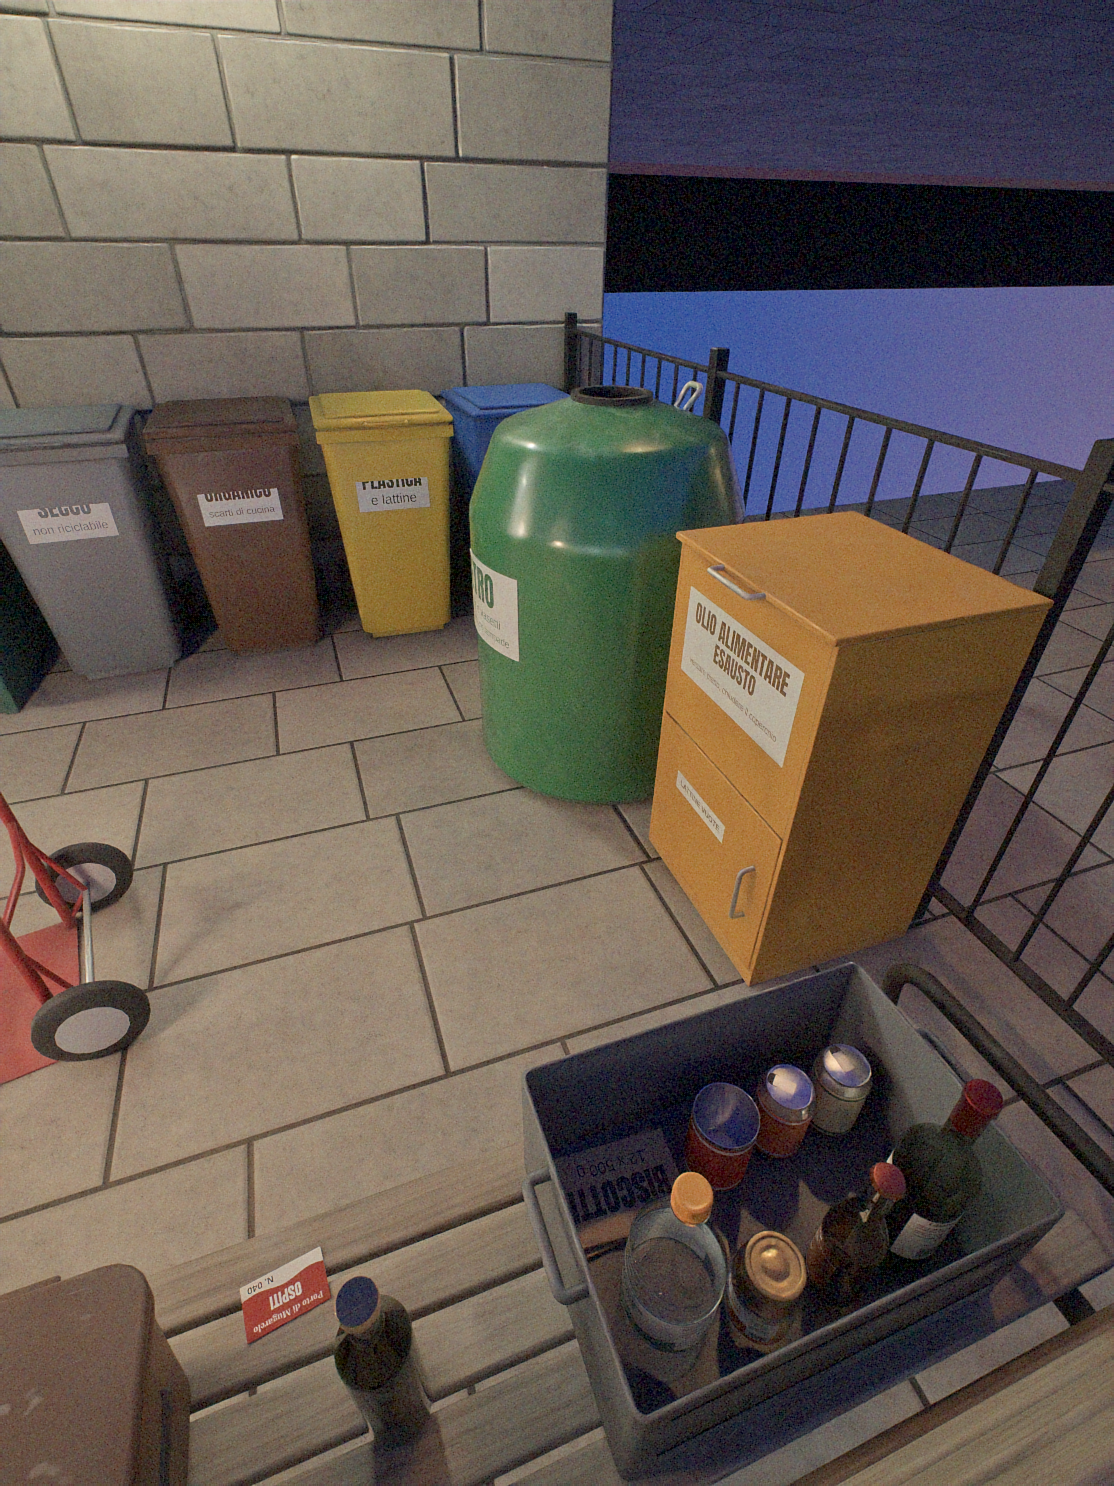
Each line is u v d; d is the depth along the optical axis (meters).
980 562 3.785
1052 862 1.956
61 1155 1.313
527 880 1.883
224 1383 0.709
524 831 2.039
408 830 2.038
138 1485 0.522
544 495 1.675
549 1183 0.711
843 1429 1.020
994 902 1.835
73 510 2.343
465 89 2.558
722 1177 0.821
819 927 1.581
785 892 1.456
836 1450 1.002
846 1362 0.698
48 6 2.142
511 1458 0.667
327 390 2.923
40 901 1.810
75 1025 1.380
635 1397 0.697
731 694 1.448
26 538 2.342
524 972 1.647
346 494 2.607
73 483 2.300
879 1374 0.719
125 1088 1.416
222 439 2.369
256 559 2.643
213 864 1.921
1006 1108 1.399
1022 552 3.912
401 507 2.685
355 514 2.660
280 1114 1.377
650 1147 0.874
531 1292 0.772
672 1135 0.900
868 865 1.507
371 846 1.983
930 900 1.746
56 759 2.298
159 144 2.374
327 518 3.198
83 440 2.232
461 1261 0.794
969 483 1.404
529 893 1.846
